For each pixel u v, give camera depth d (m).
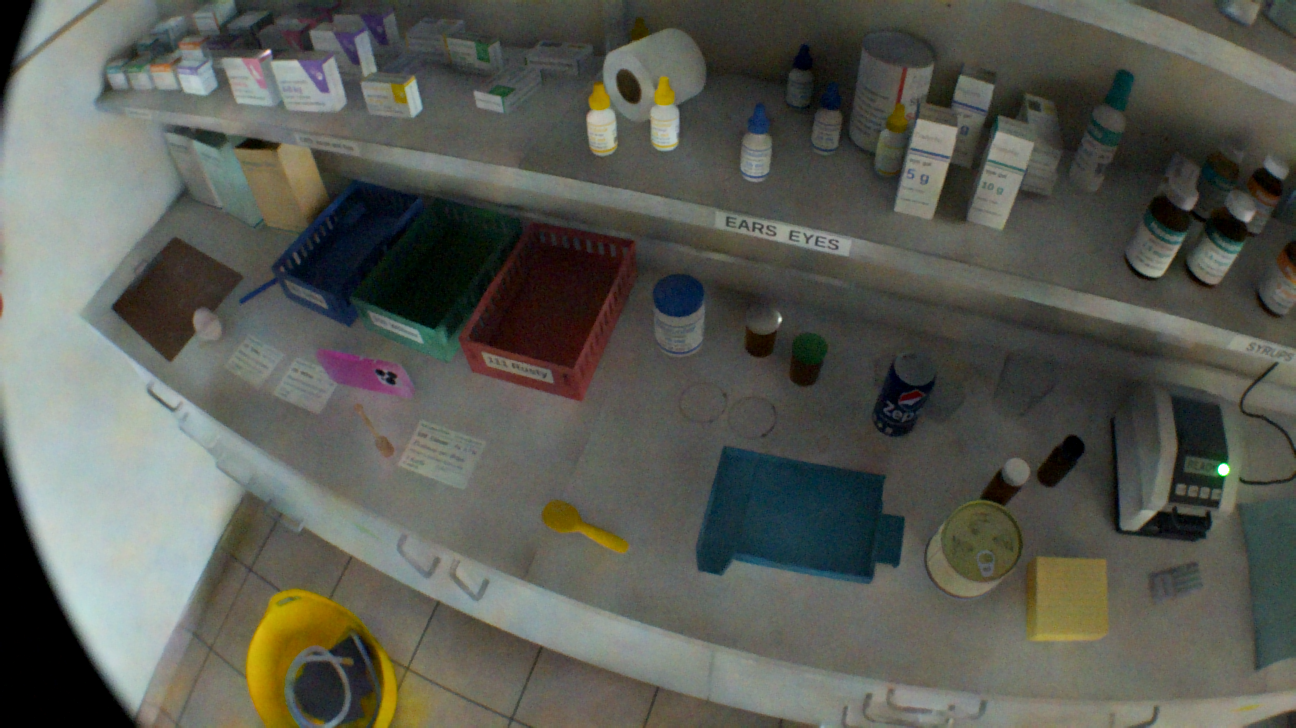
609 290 0.892
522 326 0.933
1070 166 0.659
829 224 0.569
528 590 0.831
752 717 1.282
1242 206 0.468
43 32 0.638
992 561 0.641
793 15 0.689
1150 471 0.669
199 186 1.063
